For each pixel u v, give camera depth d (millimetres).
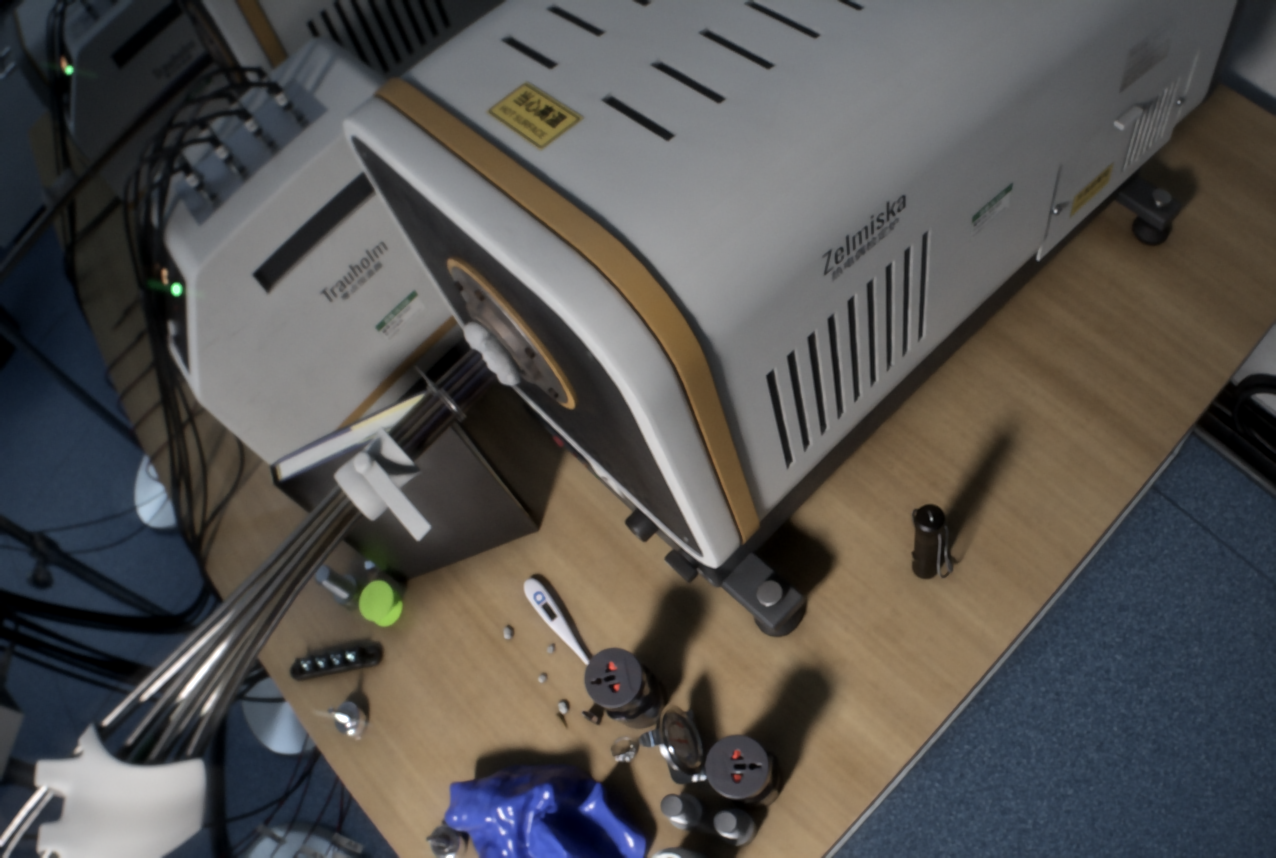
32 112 1752
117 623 1011
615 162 440
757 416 559
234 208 553
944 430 904
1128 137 749
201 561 823
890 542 863
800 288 497
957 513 874
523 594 837
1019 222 685
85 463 1732
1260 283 981
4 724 623
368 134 454
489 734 789
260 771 1500
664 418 469
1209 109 1082
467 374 551
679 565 749
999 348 939
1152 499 1740
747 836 747
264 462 882
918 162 505
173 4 769
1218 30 734
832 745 796
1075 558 861
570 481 878
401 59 819
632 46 475
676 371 458
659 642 824
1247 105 1090
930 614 839
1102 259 984
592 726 795
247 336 616
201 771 468
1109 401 920
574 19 493
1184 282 977
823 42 474
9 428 1772
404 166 443
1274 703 1605
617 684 729
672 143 445
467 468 718
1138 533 1715
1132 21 585
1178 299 968
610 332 420
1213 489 1751
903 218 536
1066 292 966
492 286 503
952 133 512
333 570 782
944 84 492
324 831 1446
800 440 634
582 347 447
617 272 418
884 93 474
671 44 475
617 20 485
